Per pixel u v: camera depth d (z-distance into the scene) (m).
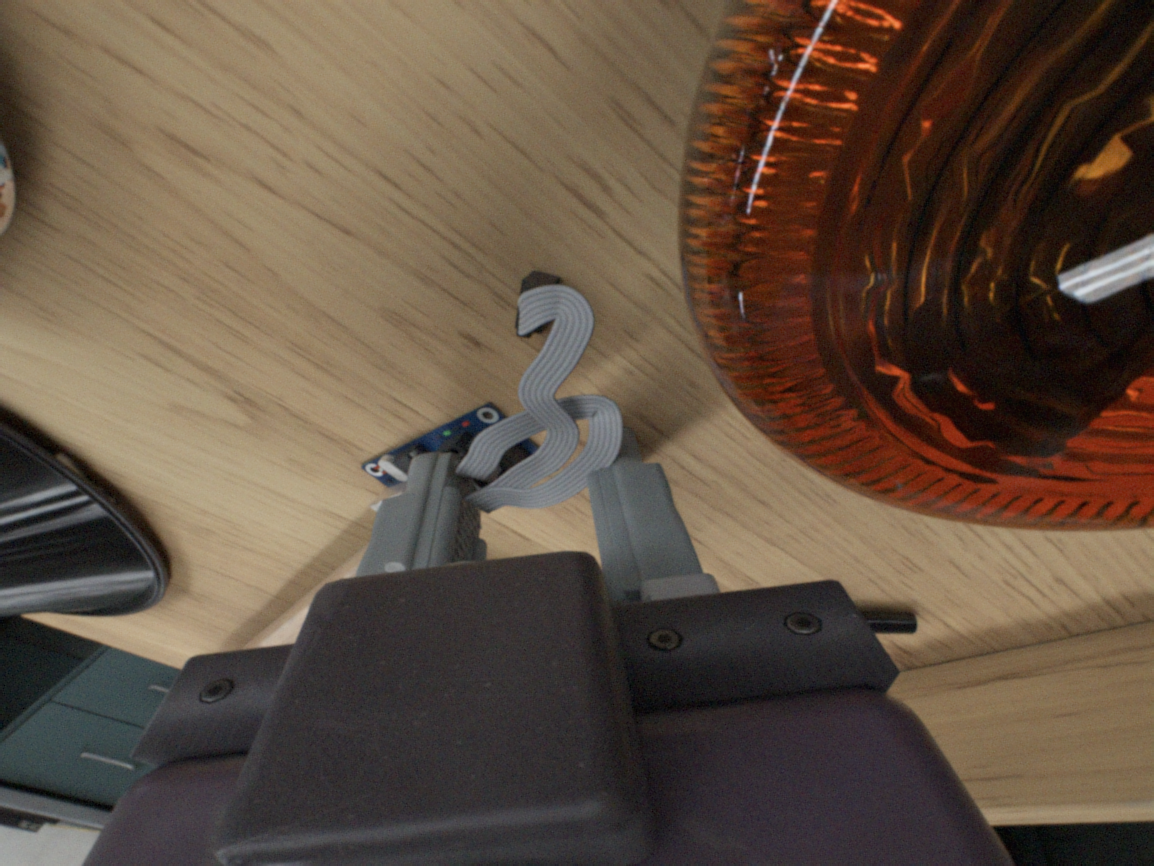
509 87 0.097
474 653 0.051
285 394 0.164
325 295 0.136
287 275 0.133
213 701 0.077
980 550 0.171
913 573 0.185
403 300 0.133
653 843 0.051
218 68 0.102
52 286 0.146
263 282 0.135
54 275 0.143
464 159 0.107
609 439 0.126
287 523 0.218
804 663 0.069
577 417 0.128
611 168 0.105
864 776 0.057
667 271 0.118
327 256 0.128
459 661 0.051
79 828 1.322
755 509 0.172
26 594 0.236
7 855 1.328
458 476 0.144
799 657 0.070
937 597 0.193
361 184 0.114
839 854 0.051
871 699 0.064
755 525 0.178
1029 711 0.191
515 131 0.103
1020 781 0.179
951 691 0.214
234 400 0.169
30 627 1.895
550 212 0.113
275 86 0.103
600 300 0.126
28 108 0.112
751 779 0.058
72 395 0.178
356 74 0.099
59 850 1.376
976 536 0.167
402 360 0.148
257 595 0.273
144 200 0.124
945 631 0.208
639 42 0.090
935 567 0.181
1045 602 0.186
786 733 0.061
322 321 0.142
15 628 1.870
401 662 0.052
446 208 0.115
